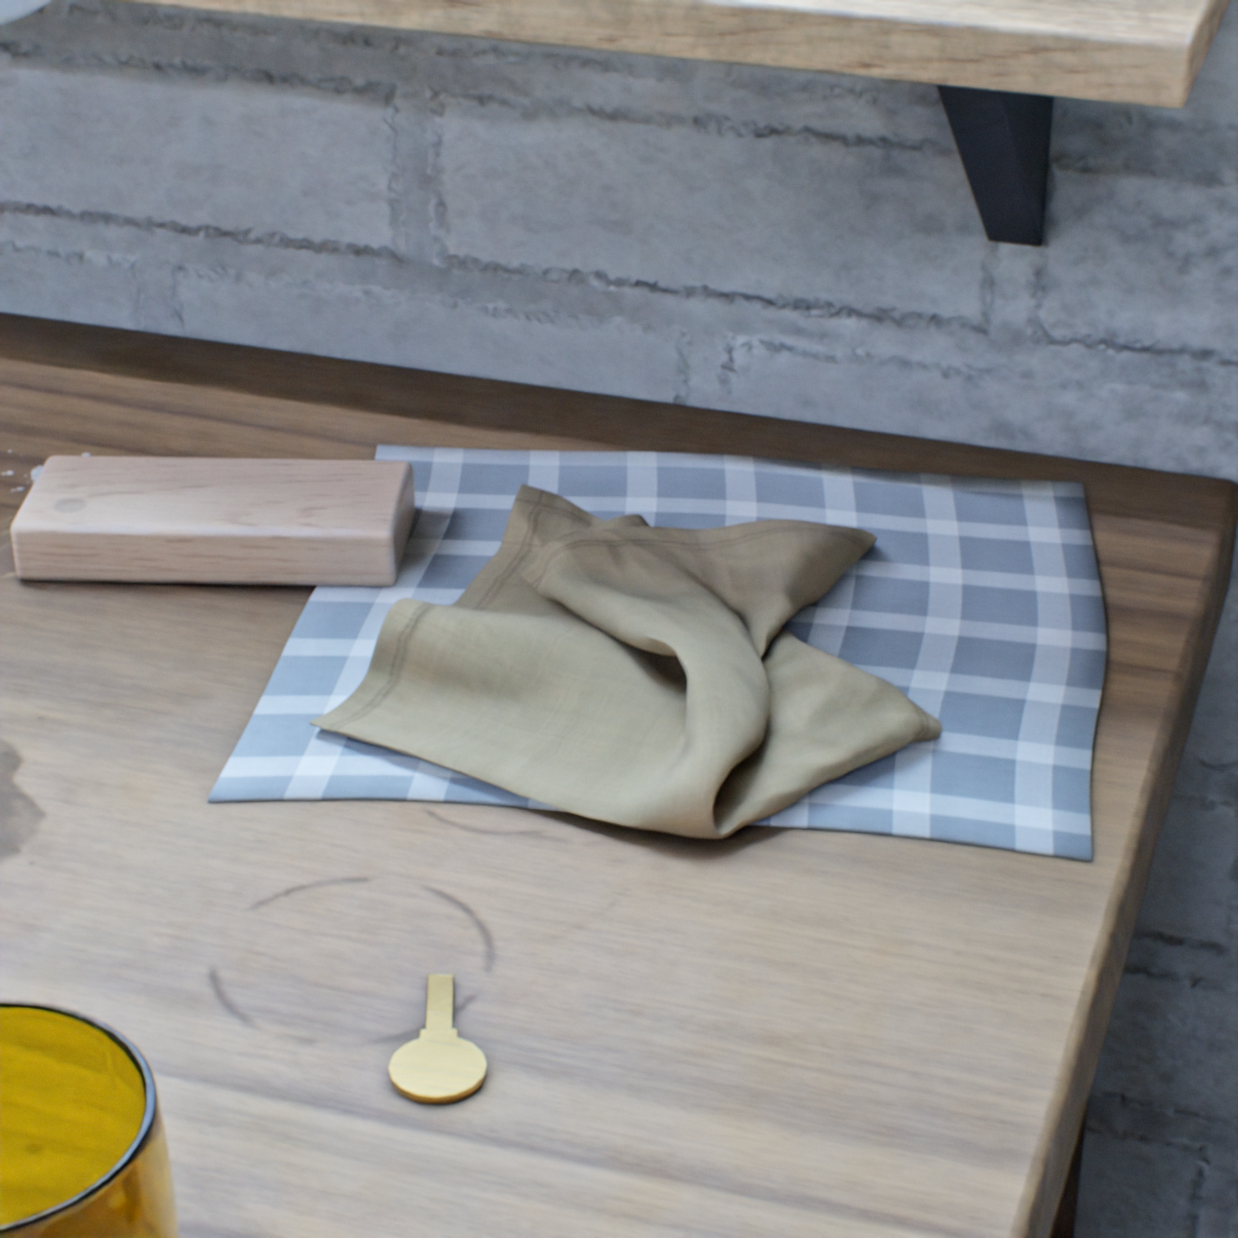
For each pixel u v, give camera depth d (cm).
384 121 105.5
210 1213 66.5
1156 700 87.3
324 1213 66.5
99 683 88.2
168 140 108.8
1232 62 94.4
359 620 91.5
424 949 75.8
